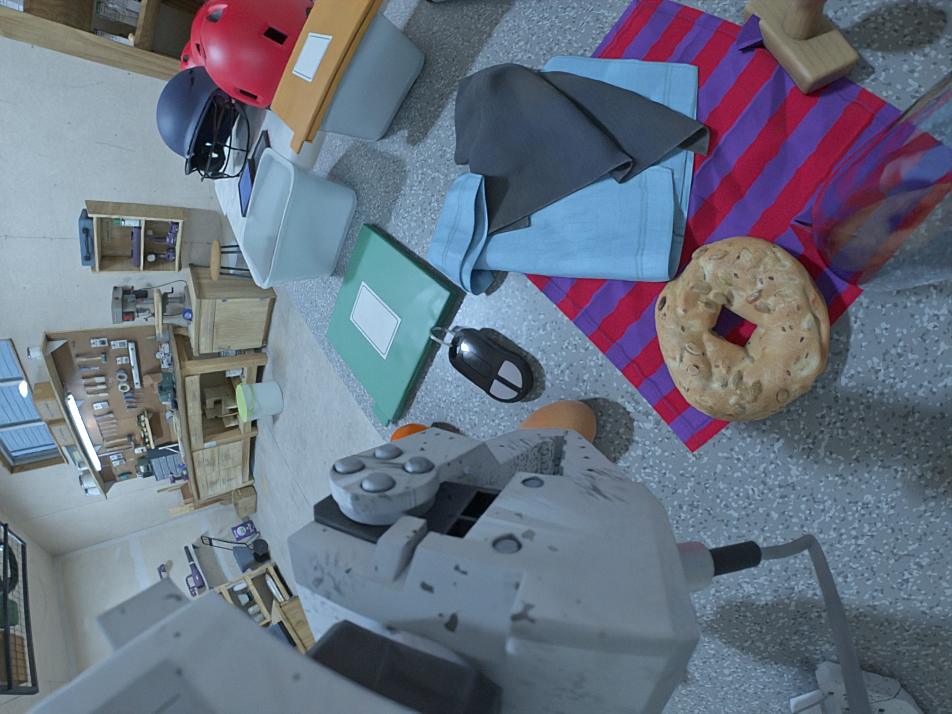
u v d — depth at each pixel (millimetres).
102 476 2542
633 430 192
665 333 154
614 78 164
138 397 2503
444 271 242
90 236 1379
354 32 185
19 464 1775
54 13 490
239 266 2368
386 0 330
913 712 69
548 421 187
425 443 76
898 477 97
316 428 2374
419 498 56
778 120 116
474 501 67
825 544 120
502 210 214
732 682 146
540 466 109
